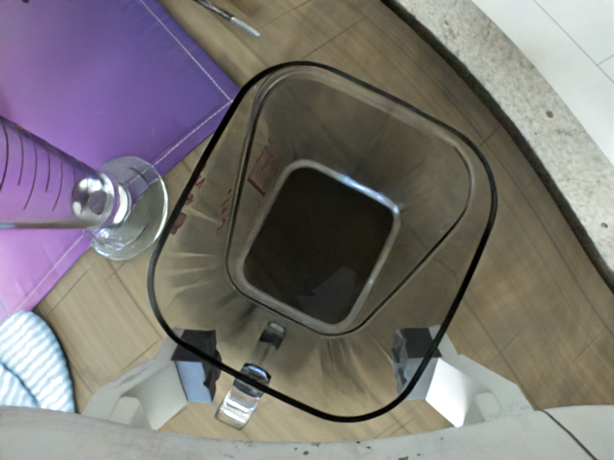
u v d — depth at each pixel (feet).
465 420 0.226
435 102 0.545
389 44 0.556
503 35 0.428
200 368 0.285
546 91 0.429
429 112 0.544
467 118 0.542
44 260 0.540
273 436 0.511
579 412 0.168
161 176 0.547
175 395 0.285
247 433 0.512
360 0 0.566
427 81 0.549
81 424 0.171
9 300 0.537
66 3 0.586
